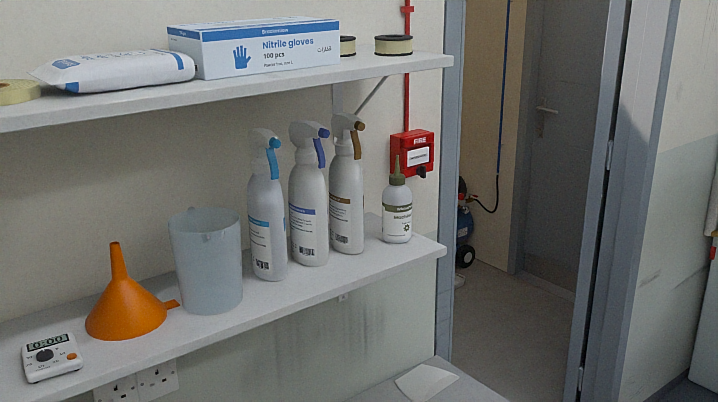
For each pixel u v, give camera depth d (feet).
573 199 11.547
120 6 3.185
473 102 12.650
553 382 9.580
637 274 7.443
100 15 3.140
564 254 11.994
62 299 3.414
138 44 3.289
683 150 7.330
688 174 7.579
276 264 3.559
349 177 3.743
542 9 11.097
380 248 4.004
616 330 7.636
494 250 13.129
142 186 3.512
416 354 5.382
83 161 3.283
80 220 3.356
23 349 2.907
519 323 11.150
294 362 4.560
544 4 11.109
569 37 10.852
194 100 2.727
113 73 2.664
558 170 11.663
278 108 3.902
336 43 3.321
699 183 7.832
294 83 3.006
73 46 3.104
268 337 4.351
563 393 9.334
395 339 5.163
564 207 11.746
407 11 4.256
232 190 3.864
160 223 3.637
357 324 4.846
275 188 3.450
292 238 3.804
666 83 6.637
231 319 3.232
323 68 3.233
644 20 6.542
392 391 4.962
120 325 3.070
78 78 2.582
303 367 4.627
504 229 12.771
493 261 13.225
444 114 4.766
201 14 3.447
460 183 12.905
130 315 3.096
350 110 4.243
